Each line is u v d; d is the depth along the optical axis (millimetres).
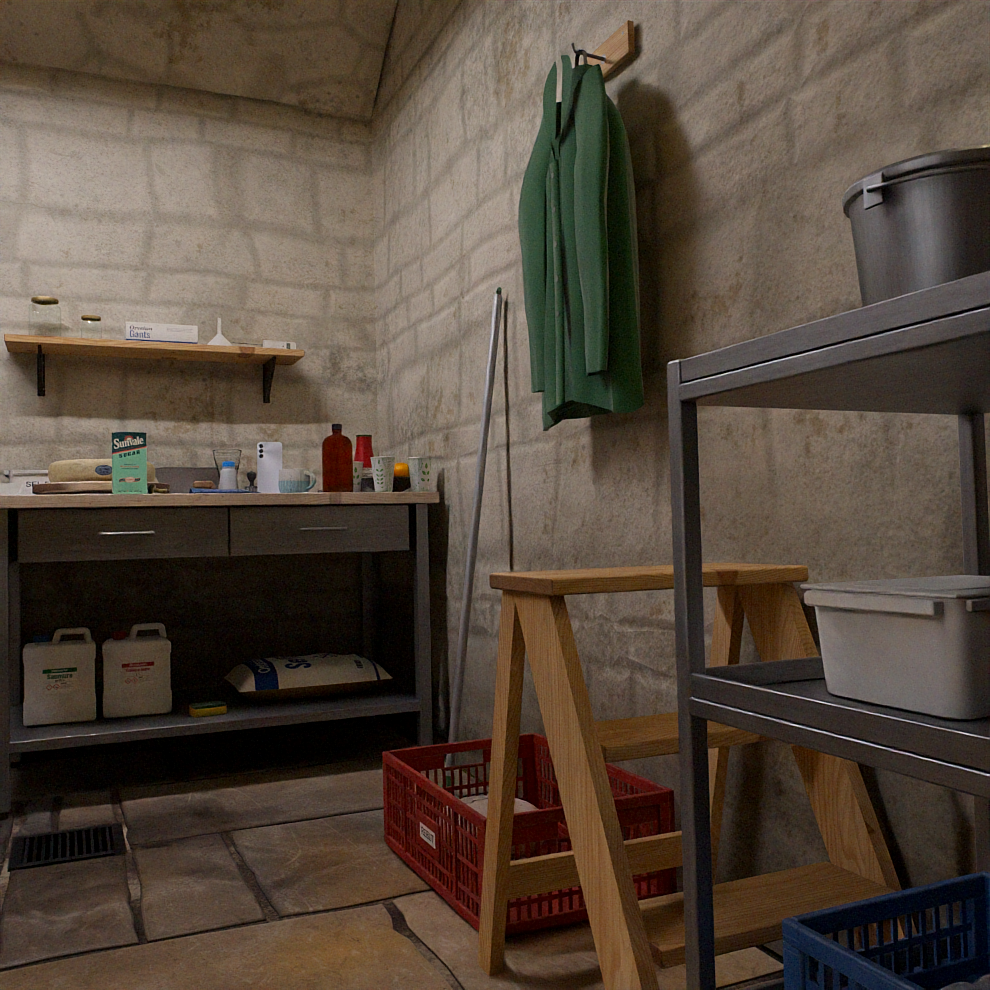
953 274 889
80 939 1748
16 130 3234
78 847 2396
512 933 1693
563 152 2005
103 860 2173
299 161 3627
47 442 3232
